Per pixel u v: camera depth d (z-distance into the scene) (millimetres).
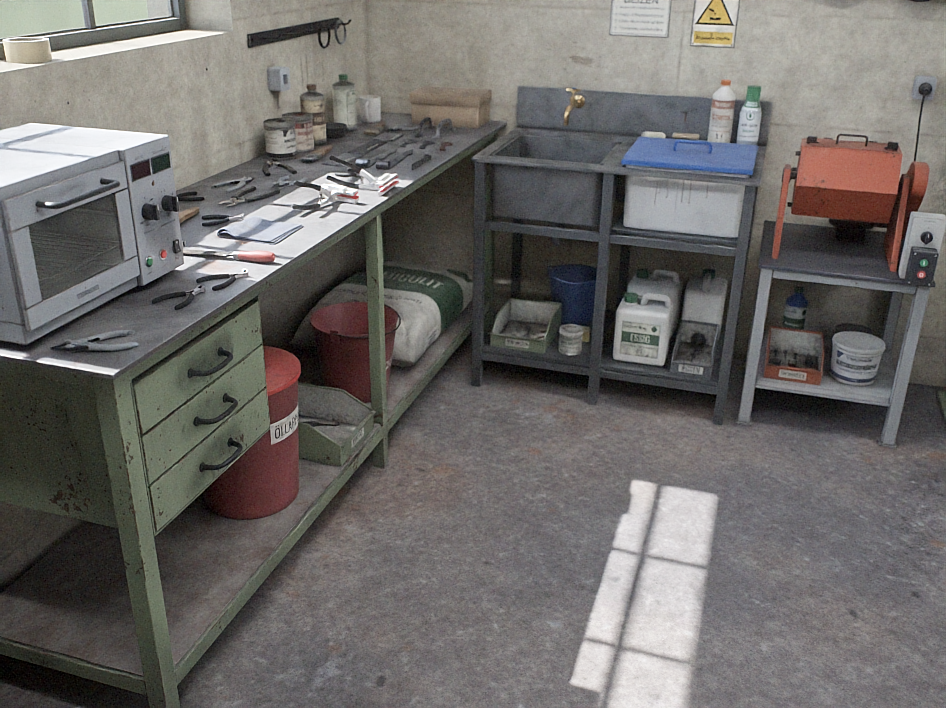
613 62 3514
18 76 2082
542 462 3060
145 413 1742
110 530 2412
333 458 2709
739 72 3391
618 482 2956
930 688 2169
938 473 3032
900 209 3015
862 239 3321
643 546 2652
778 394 3533
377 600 2424
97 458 1794
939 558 2620
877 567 2579
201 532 2409
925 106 3247
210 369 1872
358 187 2714
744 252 3039
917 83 3183
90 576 2241
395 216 4050
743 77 3393
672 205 3116
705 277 3502
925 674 2209
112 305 1870
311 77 3380
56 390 1756
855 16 3206
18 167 1665
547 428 3268
